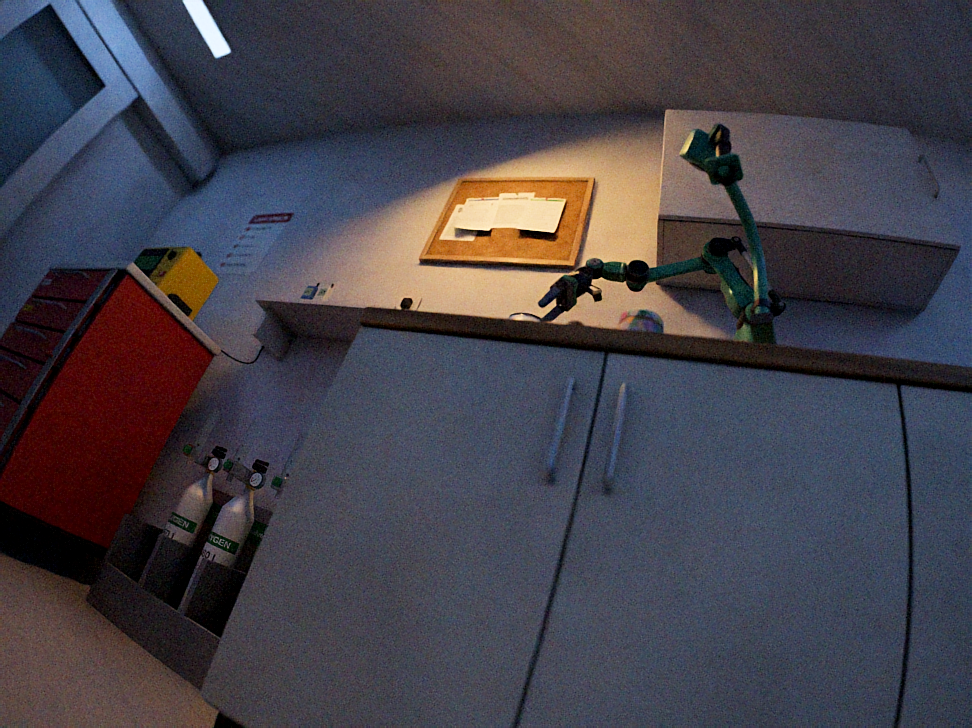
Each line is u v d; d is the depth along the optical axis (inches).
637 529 25.29
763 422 26.58
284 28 88.55
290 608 27.25
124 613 42.10
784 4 59.15
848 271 48.52
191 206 111.46
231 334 78.11
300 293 79.08
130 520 49.80
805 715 17.35
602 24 73.03
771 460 25.21
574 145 83.67
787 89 70.59
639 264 43.16
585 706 20.74
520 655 23.01
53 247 85.81
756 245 34.72
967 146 61.30
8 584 33.10
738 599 21.69
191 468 64.10
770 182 50.97
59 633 30.52
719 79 74.10
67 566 53.27
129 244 103.85
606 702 20.60
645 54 75.13
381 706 22.85
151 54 98.10
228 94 107.35
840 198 47.06
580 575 24.69
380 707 22.83
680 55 73.09
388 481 30.81
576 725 20.28
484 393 32.80
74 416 48.79
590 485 27.44
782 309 36.77
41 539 58.48
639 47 74.41
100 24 79.13
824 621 19.63
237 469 51.68
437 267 73.95
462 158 89.65
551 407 30.95
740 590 21.91
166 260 66.76
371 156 99.12
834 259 48.02
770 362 28.16
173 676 36.18
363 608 26.37
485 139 91.68
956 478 20.81
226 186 111.58
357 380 36.17
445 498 29.22
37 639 26.61
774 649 19.72
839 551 21.29
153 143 104.96
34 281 82.69
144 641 39.83
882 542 20.69
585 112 88.79
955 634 16.47
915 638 17.32
